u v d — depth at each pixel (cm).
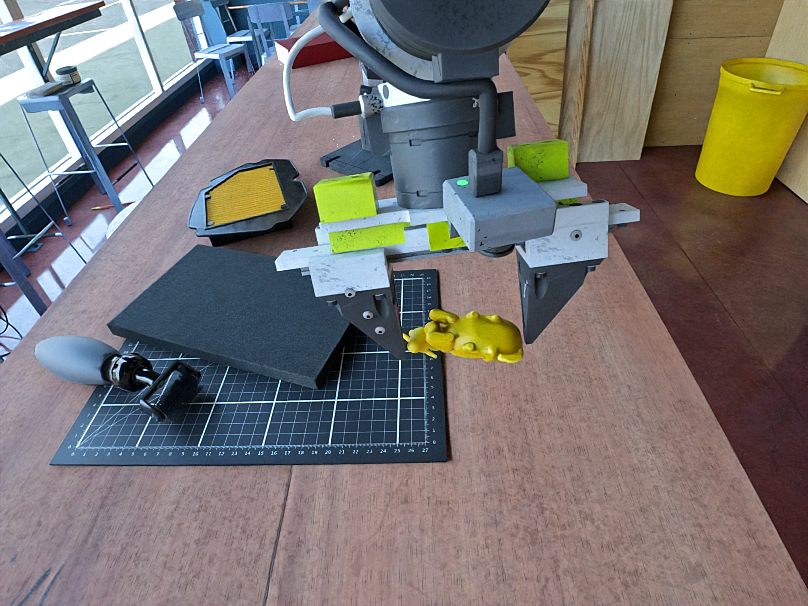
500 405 36.0
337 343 40.1
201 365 41.2
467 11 13.7
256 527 30.2
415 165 23.2
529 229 18.4
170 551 29.3
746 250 219.0
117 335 44.7
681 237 230.4
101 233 275.6
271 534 29.7
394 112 22.5
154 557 29.0
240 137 82.8
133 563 28.8
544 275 26.2
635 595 25.6
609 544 27.8
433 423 35.0
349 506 30.8
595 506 29.6
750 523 27.9
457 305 45.0
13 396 40.1
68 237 275.3
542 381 37.5
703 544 27.3
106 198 311.1
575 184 24.2
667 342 39.5
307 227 57.8
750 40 264.6
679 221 241.2
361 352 41.0
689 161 291.0
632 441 32.8
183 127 405.8
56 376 41.6
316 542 29.2
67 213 299.3
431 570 27.5
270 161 67.2
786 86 213.0
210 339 41.5
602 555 27.3
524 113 81.6
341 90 99.1
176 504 31.7
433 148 22.5
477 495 30.8
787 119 224.2
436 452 33.1
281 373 38.4
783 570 25.7
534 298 27.4
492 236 18.1
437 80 15.6
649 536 27.9
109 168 347.2
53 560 29.2
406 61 18.5
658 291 201.8
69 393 40.0
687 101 289.1
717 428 33.0
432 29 13.9
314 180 67.5
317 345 40.1
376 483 31.9
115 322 44.3
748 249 219.4
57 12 266.8
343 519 30.2
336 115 23.3
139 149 374.7
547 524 29.0
